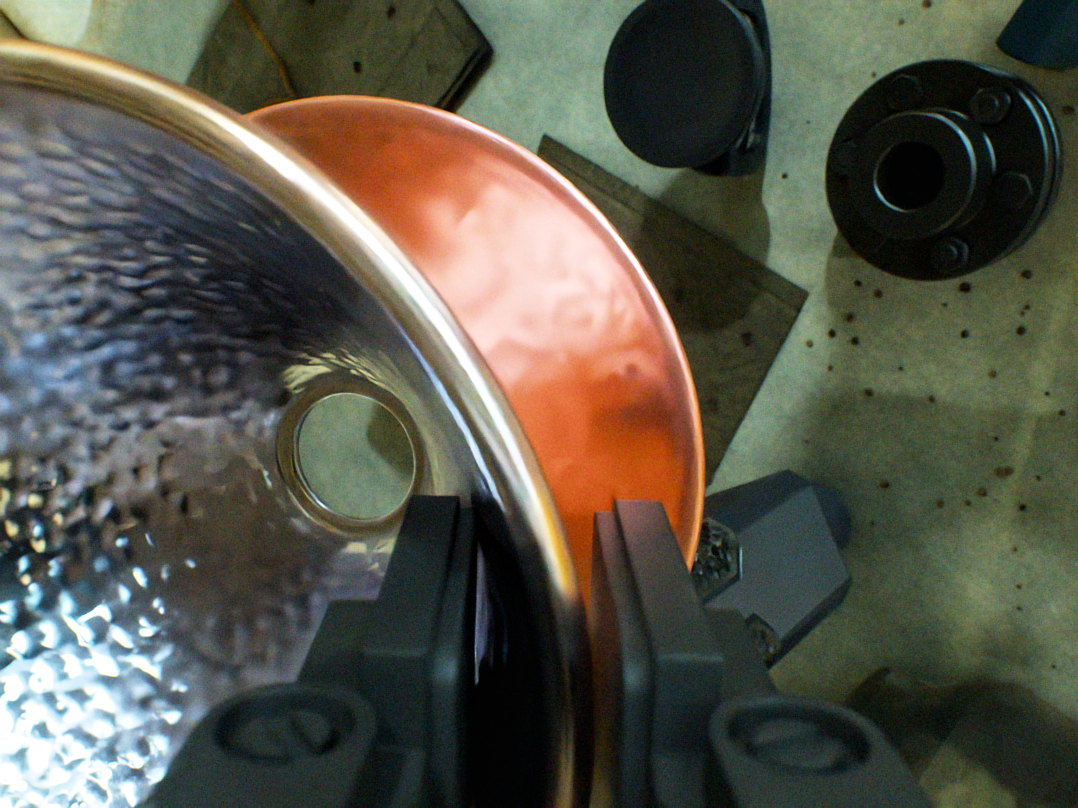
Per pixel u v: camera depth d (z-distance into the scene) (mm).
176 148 90
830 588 371
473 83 486
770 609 340
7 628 148
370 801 71
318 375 168
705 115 350
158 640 158
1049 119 323
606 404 158
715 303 432
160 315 143
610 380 157
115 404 153
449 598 90
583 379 159
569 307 157
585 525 164
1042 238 355
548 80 461
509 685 104
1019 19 296
